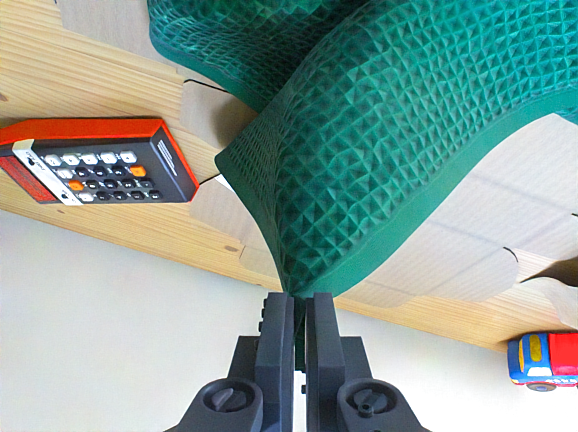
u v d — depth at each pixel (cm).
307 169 13.9
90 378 43.2
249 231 39.5
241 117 27.1
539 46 16.6
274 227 14.3
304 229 13.1
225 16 18.2
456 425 51.3
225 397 7.7
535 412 55.0
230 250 44.3
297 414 47.1
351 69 15.0
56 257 48.1
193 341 47.9
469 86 16.8
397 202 14.2
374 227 13.5
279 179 14.3
